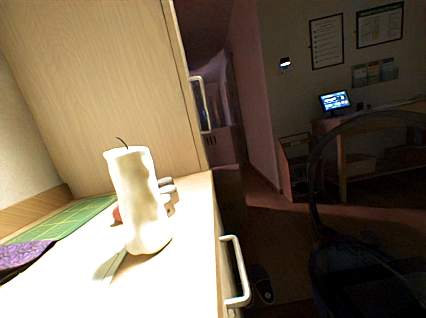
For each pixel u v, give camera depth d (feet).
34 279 0.575
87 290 0.481
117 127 1.380
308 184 2.918
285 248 4.010
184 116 1.370
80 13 1.192
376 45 5.446
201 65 14.242
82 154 1.427
